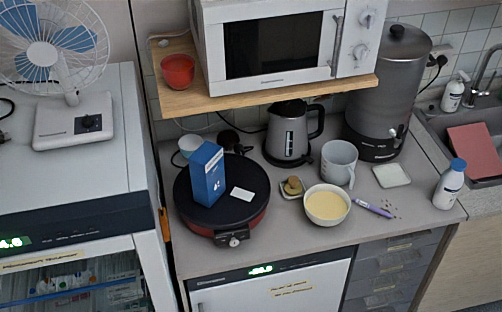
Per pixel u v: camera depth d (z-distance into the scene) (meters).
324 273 1.653
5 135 1.280
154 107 1.727
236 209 1.485
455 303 2.147
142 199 1.123
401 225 1.561
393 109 1.573
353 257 1.712
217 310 1.661
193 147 1.808
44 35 1.075
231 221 1.453
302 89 1.315
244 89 1.276
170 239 1.455
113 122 1.314
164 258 1.330
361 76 1.355
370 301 1.914
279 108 1.634
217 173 1.442
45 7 1.000
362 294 1.900
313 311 1.840
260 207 1.491
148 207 1.118
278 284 1.633
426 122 1.909
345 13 1.186
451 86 1.879
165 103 1.276
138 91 1.502
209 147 1.405
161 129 1.805
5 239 1.082
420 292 2.028
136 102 1.374
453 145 1.952
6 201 1.121
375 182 1.691
